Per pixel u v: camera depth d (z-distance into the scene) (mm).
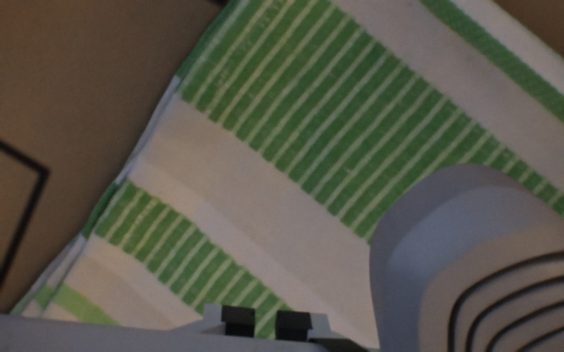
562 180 294
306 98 317
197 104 319
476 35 291
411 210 125
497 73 291
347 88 312
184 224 338
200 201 335
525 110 292
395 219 127
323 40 308
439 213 118
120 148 353
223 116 323
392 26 301
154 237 341
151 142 327
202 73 315
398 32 301
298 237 330
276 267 332
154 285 345
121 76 349
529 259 117
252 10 306
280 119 322
